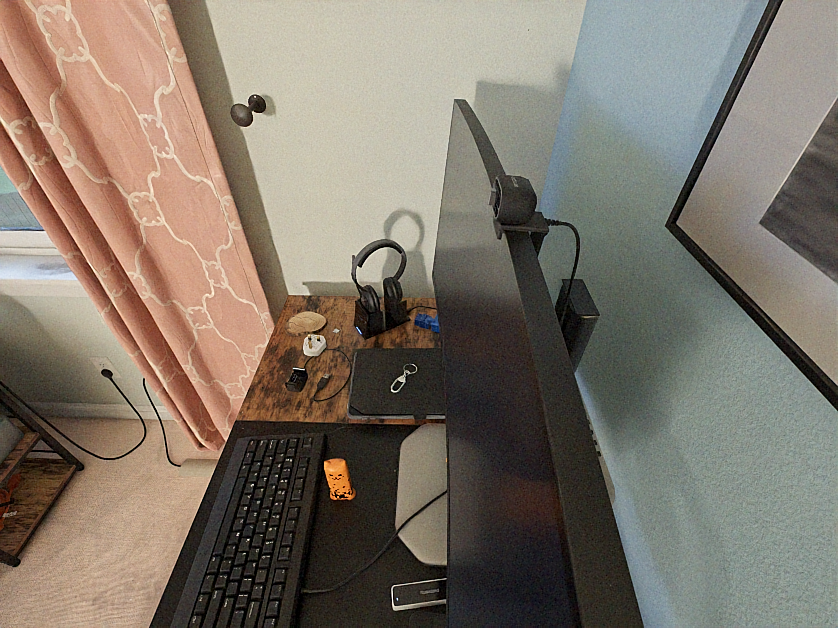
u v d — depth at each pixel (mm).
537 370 205
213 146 796
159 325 1053
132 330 1058
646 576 494
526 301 249
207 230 908
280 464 681
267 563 564
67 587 1174
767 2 333
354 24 744
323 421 777
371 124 862
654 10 500
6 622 1105
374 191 964
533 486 191
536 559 174
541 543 171
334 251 1081
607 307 616
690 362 425
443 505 644
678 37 452
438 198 973
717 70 391
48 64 692
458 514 416
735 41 368
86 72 725
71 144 751
